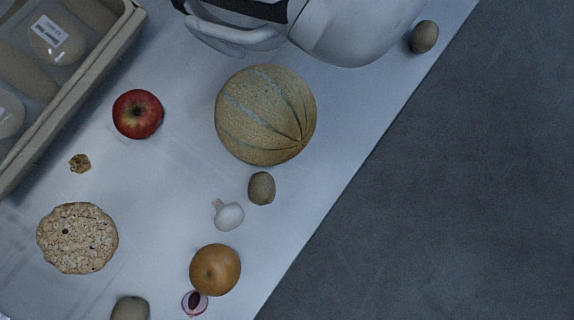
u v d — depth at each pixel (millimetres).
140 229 726
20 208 702
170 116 749
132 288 716
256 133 642
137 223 726
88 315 703
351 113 797
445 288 1694
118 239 715
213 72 766
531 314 1736
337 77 799
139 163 734
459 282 1704
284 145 656
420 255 1691
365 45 226
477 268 1720
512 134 1793
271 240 755
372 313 1644
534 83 1827
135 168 733
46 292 697
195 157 749
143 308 686
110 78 740
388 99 810
